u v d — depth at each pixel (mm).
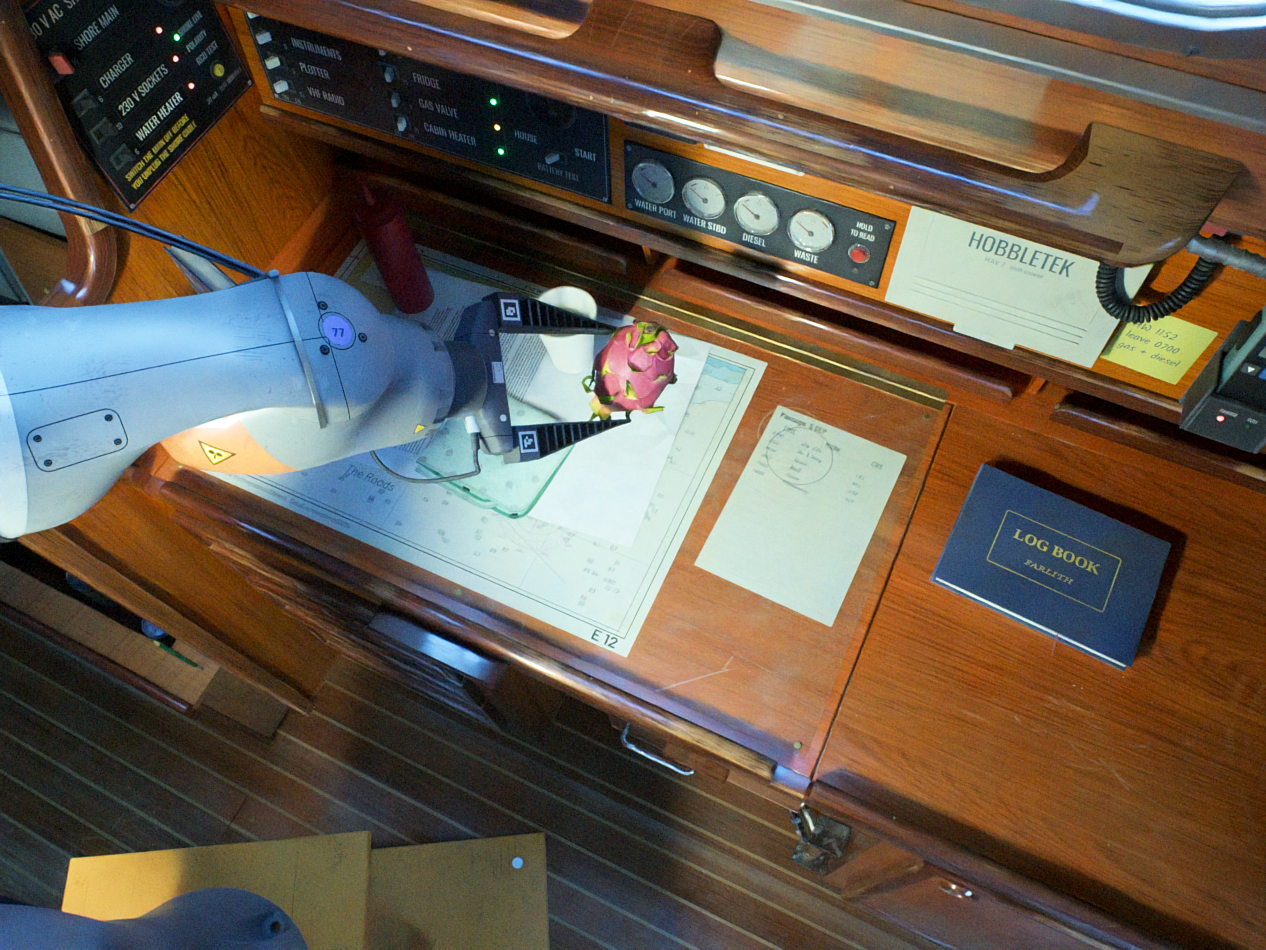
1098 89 356
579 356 1113
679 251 1015
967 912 1091
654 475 1076
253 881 960
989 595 974
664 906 1628
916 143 436
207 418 542
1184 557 1001
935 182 432
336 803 1737
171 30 988
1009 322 866
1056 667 952
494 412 764
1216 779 892
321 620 1402
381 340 622
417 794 1738
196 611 1396
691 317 1183
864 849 1135
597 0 473
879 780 908
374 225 1062
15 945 569
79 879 968
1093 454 1065
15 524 510
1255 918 834
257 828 1722
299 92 1097
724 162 907
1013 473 1058
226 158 1129
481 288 1220
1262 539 1006
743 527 1043
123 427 517
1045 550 994
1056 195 418
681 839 1678
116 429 516
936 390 1114
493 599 1017
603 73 473
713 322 1178
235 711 1630
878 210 871
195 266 948
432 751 1774
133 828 1732
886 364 1136
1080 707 931
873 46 421
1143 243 409
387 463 1101
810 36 435
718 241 992
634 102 470
